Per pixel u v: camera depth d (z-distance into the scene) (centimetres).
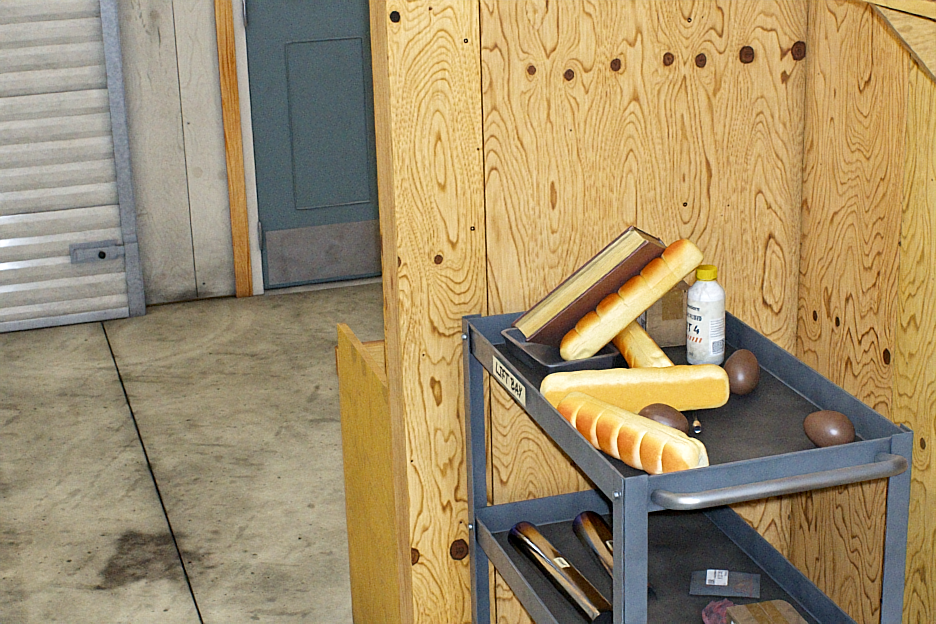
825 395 258.4
